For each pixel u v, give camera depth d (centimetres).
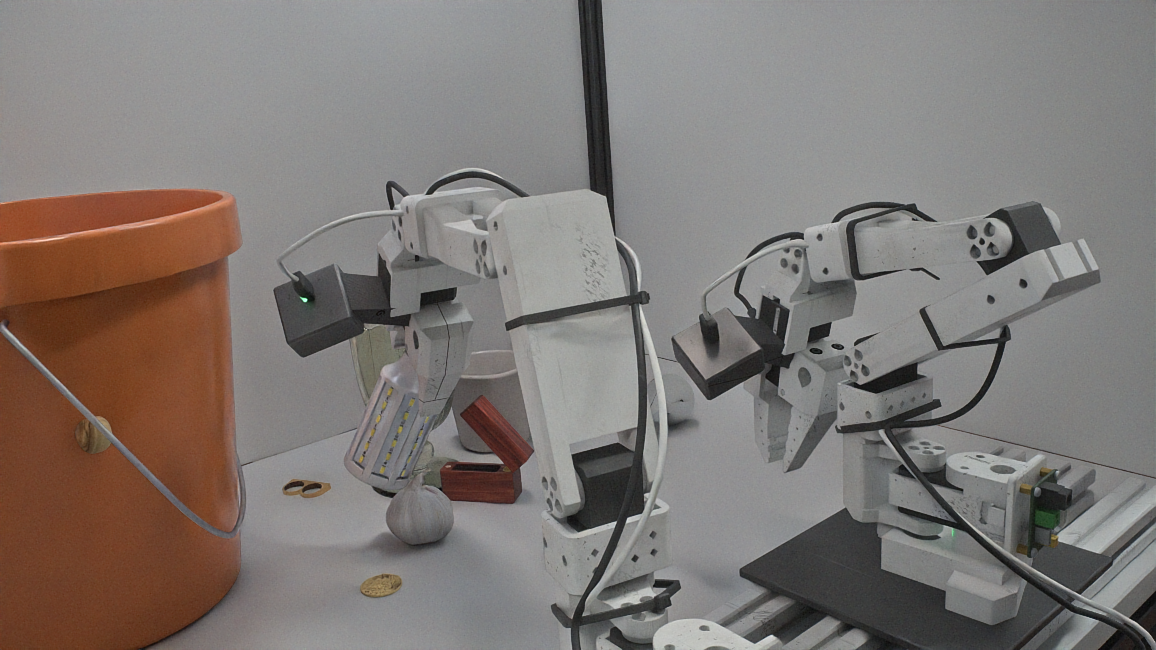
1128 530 64.1
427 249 54.9
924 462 57.5
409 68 98.7
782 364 63.4
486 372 96.7
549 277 43.7
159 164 84.3
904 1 84.1
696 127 104.9
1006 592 53.7
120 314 56.9
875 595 57.1
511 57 106.7
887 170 88.9
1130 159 73.5
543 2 108.4
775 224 99.9
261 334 92.7
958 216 84.8
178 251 58.4
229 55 86.8
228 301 67.1
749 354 59.3
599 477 43.3
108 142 81.4
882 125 88.3
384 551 74.5
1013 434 85.5
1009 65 78.6
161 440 60.8
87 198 75.1
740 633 55.4
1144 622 68.6
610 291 44.8
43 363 55.0
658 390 41.0
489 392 89.2
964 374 87.7
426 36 99.4
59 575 59.3
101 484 58.7
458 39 101.9
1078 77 74.9
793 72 94.2
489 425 79.5
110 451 58.5
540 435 43.8
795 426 65.7
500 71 106.0
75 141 79.7
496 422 79.6
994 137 80.9
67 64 78.5
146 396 59.3
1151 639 51.1
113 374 57.4
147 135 83.3
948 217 85.5
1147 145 72.4
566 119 113.0
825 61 91.2
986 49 79.7
